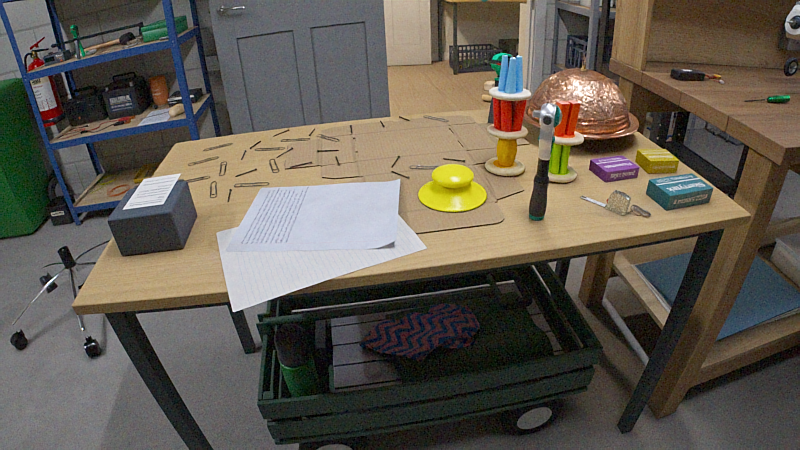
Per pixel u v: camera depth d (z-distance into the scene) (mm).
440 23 4791
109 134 2057
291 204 816
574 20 2567
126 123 2129
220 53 2185
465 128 1092
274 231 740
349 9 2269
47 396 1275
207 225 768
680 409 1173
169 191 724
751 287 1292
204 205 831
